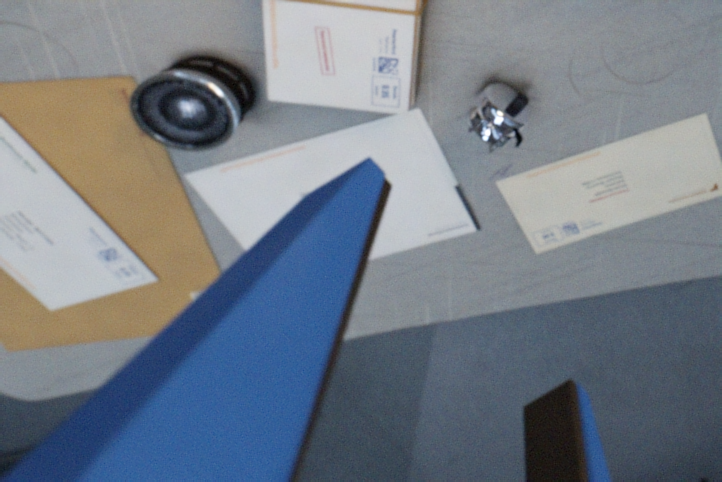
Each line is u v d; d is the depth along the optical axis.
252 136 0.455
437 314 0.570
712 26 0.439
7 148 0.438
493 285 0.557
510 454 2.111
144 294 0.522
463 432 2.025
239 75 0.421
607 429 2.085
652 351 1.896
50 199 0.463
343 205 0.051
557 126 0.473
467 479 2.163
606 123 0.476
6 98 0.421
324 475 2.073
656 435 2.126
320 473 2.065
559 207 0.514
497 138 0.415
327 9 0.379
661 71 0.455
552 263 0.549
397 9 0.381
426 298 0.558
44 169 0.449
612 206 0.518
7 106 0.424
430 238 0.519
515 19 0.424
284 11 0.377
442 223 0.511
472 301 0.565
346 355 1.785
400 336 1.765
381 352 1.793
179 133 0.410
